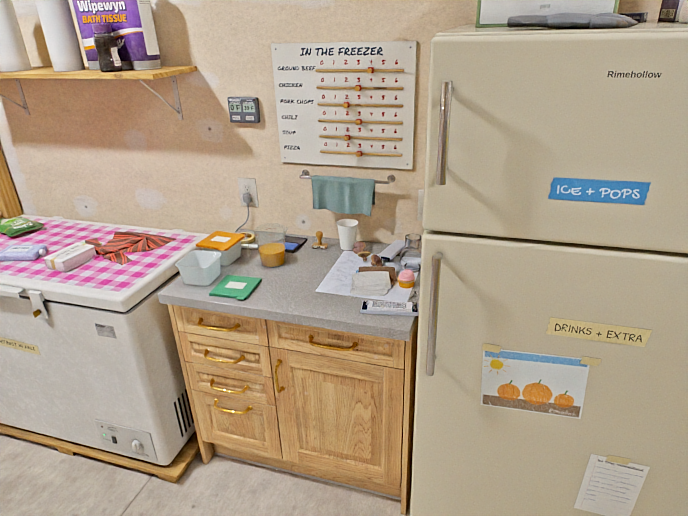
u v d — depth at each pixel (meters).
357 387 1.747
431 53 1.001
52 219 2.474
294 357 1.772
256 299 1.724
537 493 1.425
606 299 1.113
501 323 1.219
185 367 1.971
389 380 1.687
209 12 1.913
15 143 2.501
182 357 1.950
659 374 1.154
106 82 2.186
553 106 0.975
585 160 1.000
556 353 1.210
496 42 0.956
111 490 2.111
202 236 2.224
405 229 2.067
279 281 1.836
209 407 2.045
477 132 1.039
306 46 1.846
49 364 2.047
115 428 2.100
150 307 1.893
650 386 1.174
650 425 1.220
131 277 1.887
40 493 2.109
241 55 1.949
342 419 1.838
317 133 1.983
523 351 1.235
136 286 1.824
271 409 1.928
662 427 1.212
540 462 1.372
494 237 1.150
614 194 1.011
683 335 1.097
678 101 0.910
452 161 1.081
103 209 2.519
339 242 2.133
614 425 1.250
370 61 1.801
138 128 2.242
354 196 1.994
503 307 1.198
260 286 1.806
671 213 0.996
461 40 0.973
